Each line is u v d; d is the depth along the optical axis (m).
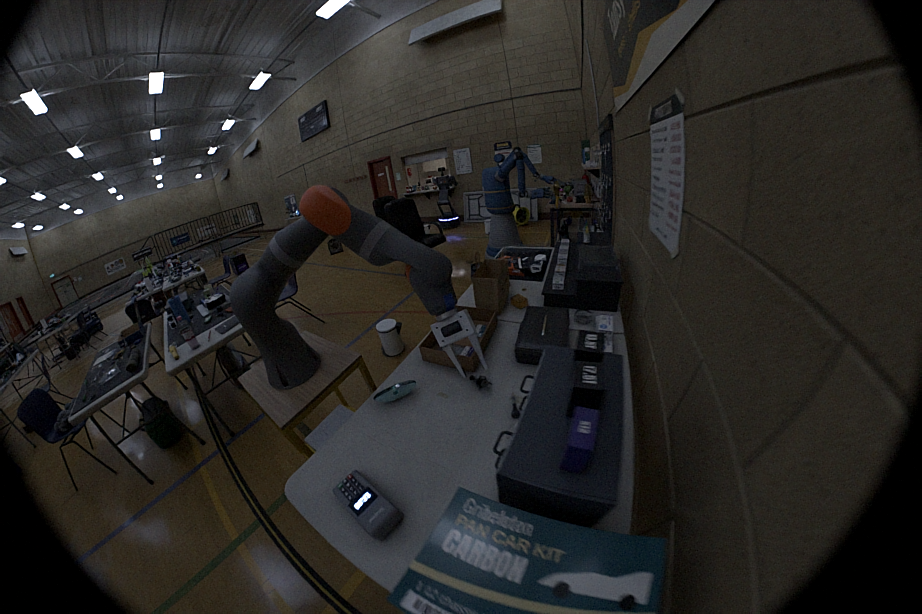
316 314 2.693
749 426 0.142
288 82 7.626
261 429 1.176
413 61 5.259
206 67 5.021
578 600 0.096
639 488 0.378
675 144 0.450
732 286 0.251
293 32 5.508
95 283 7.742
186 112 7.011
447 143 5.757
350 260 4.566
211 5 2.816
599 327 0.707
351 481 0.399
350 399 1.477
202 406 1.263
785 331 0.129
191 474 0.720
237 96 8.055
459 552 0.179
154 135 5.557
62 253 5.255
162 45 2.951
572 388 0.301
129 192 10.090
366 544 0.279
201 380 1.559
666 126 0.487
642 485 0.371
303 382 0.753
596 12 1.008
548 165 4.884
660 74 0.448
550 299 1.004
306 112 7.537
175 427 0.938
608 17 0.764
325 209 0.617
